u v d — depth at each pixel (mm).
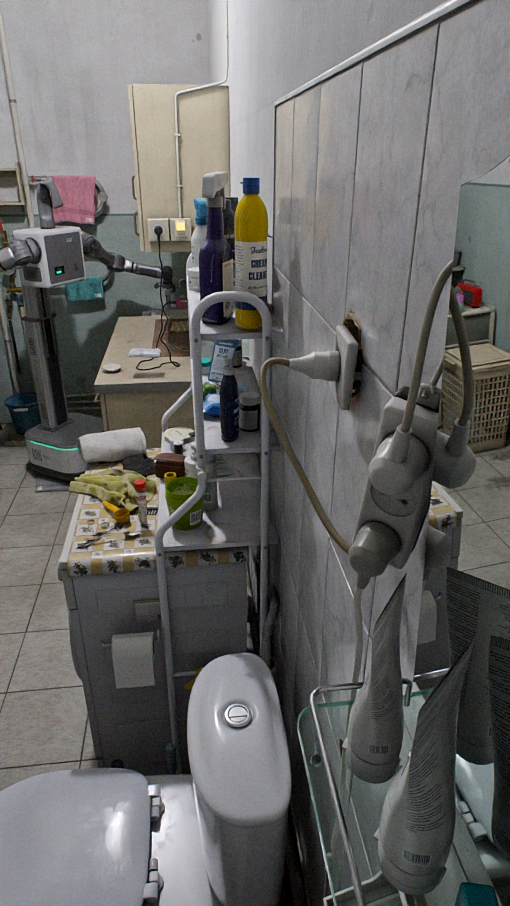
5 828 1263
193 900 1180
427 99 470
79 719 2013
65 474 3373
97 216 3727
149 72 3423
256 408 1338
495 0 364
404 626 583
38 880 1172
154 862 1215
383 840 395
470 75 399
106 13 3278
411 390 373
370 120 609
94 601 1473
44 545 2919
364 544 480
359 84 638
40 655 2271
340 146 724
